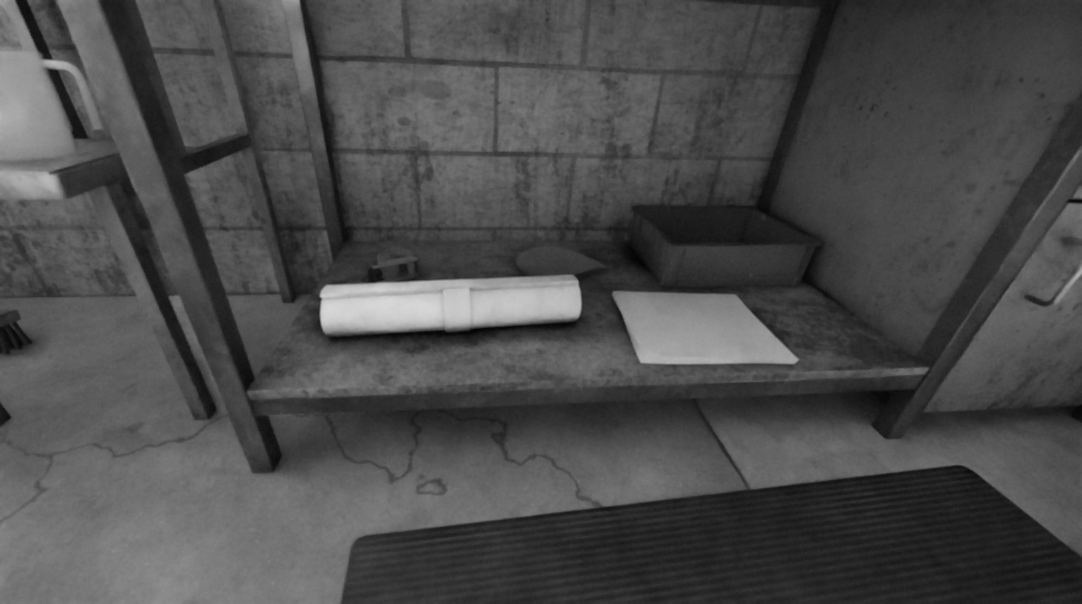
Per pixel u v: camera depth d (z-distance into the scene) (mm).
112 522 688
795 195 1165
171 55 1000
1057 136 632
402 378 728
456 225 1275
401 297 794
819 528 720
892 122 892
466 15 1016
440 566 644
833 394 1024
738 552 679
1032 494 800
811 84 1105
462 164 1188
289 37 951
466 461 816
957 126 772
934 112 811
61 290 1260
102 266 1236
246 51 1011
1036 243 684
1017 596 638
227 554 652
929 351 814
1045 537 721
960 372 820
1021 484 819
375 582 621
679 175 1263
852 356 834
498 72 1084
